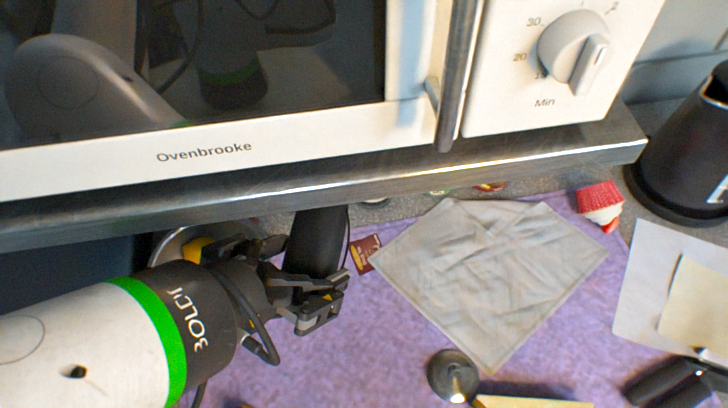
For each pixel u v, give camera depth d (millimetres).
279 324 705
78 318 304
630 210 811
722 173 709
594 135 388
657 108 943
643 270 743
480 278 739
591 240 773
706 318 693
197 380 365
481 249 768
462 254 763
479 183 393
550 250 765
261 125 323
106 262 658
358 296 728
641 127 916
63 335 291
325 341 690
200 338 355
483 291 727
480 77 320
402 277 743
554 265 750
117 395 299
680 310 706
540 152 379
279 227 805
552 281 734
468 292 727
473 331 693
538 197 824
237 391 653
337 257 543
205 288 375
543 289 727
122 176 341
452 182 386
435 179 379
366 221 808
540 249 766
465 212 804
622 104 407
